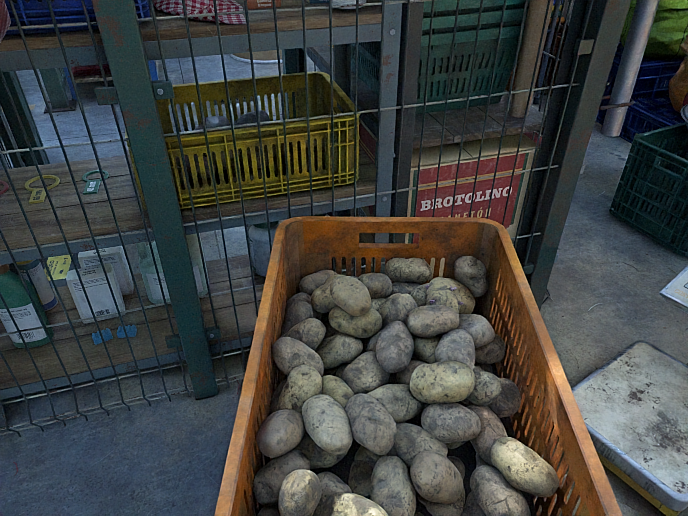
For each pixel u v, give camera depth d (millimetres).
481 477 674
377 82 1462
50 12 855
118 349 1392
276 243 912
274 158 1283
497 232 943
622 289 1794
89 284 1403
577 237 2035
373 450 663
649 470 1149
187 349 1319
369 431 660
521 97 1333
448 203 1402
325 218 974
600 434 1219
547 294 1649
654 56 2705
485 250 989
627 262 1911
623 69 1235
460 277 986
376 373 778
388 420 678
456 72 1337
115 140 999
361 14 1057
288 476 607
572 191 1392
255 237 1546
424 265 984
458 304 866
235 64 3697
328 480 666
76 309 1514
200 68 3629
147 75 937
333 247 1001
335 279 853
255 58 3706
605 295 1770
